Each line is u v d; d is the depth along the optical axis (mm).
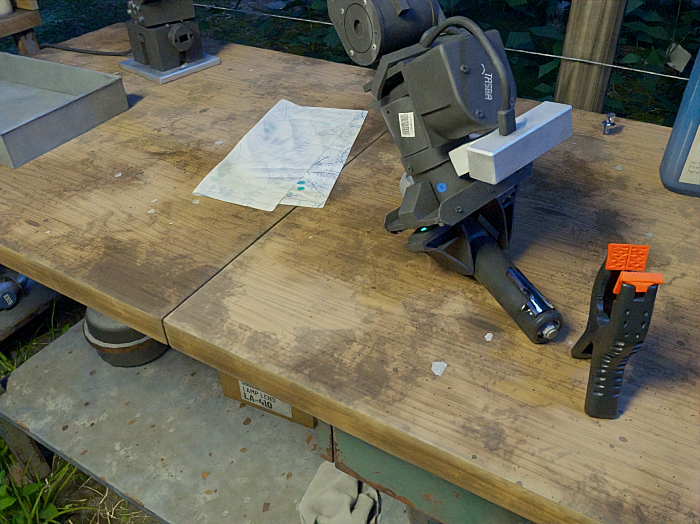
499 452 403
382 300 527
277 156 739
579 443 407
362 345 484
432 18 496
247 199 661
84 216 643
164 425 1106
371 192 672
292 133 790
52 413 1131
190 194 675
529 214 632
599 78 936
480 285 541
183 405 1143
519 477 388
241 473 1025
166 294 538
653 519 363
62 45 1109
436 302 524
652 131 785
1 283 1575
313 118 826
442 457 409
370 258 576
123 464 1042
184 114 850
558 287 538
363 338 491
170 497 991
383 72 483
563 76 961
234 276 557
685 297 524
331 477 994
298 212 642
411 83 461
